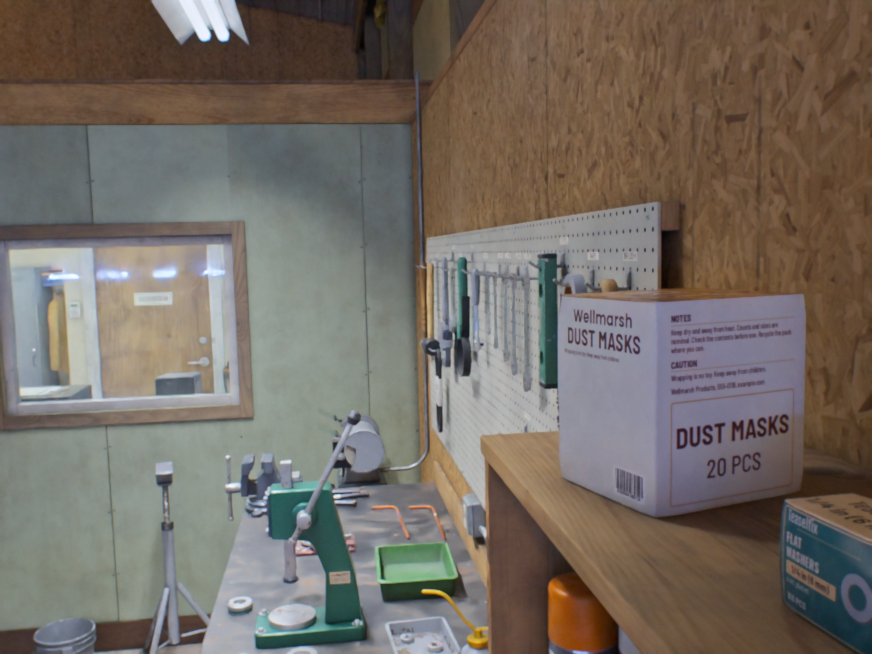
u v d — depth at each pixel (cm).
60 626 371.7
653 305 55.2
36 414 378.4
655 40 106.6
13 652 385.1
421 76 463.1
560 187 151.2
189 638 395.8
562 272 141.7
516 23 179.0
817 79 72.5
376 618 212.5
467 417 244.3
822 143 72.1
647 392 56.2
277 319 388.5
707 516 56.8
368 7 709.0
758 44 81.9
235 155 379.1
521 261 170.6
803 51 74.4
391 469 361.7
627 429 58.4
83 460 382.4
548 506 59.9
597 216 122.6
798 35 75.1
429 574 239.8
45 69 810.8
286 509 198.2
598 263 123.0
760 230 82.9
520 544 83.5
